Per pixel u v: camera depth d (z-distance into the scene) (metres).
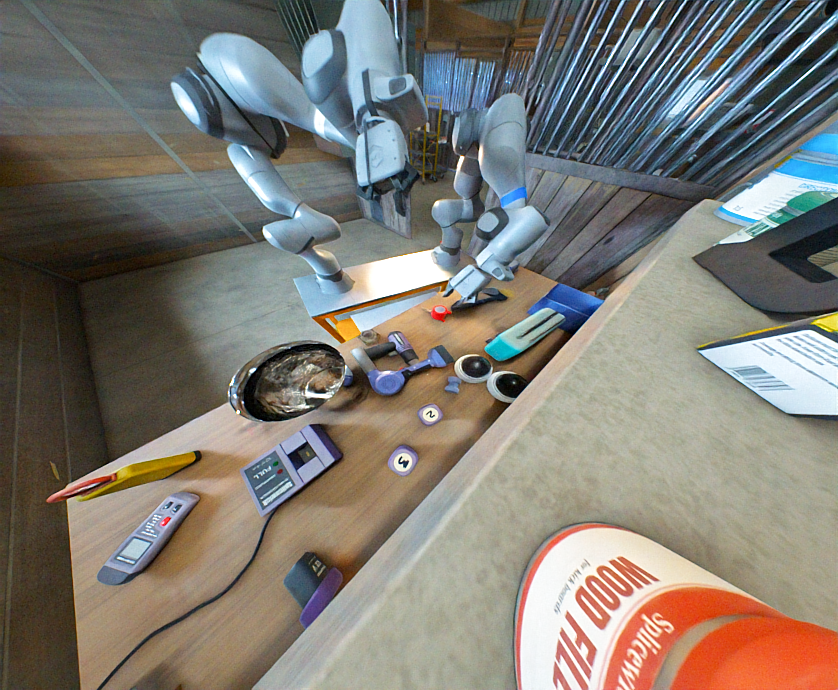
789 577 0.074
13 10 0.994
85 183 1.464
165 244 1.970
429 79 4.458
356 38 0.268
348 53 0.280
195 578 0.315
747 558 0.077
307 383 0.523
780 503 0.089
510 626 0.064
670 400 0.118
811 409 0.108
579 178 1.182
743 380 0.127
